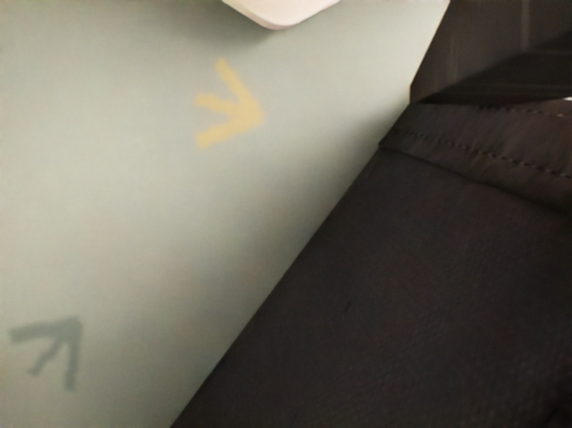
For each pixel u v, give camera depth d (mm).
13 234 135
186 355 140
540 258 63
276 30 133
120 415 141
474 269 72
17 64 131
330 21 133
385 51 135
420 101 68
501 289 65
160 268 137
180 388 141
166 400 141
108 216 135
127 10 131
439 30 59
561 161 71
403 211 100
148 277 137
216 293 139
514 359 57
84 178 134
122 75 132
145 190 135
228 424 105
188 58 132
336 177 137
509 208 75
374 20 134
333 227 126
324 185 137
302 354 96
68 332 138
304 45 133
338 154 137
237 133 135
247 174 136
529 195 72
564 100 80
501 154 85
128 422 141
